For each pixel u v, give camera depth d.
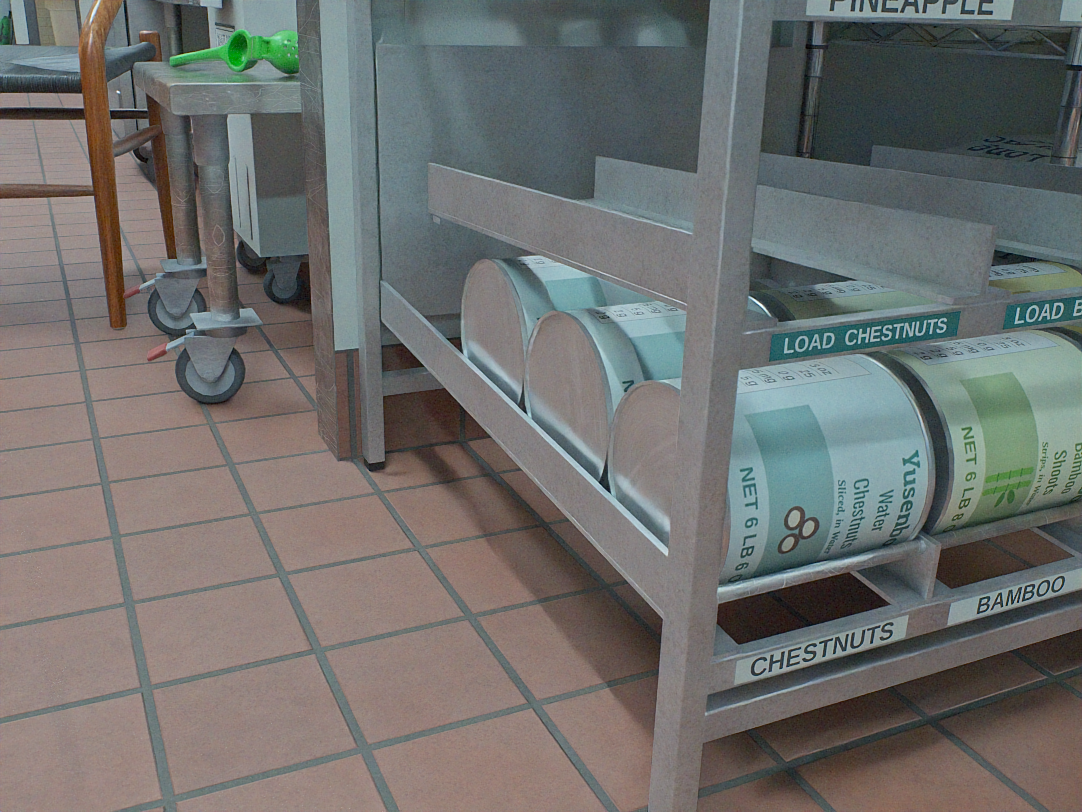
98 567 1.132
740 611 1.082
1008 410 0.788
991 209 0.921
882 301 0.949
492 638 1.025
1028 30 1.148
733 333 0.621
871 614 0.771
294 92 1.438
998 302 0.709
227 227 1.492
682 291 0.676
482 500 1.305
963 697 0.955
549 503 1.302
